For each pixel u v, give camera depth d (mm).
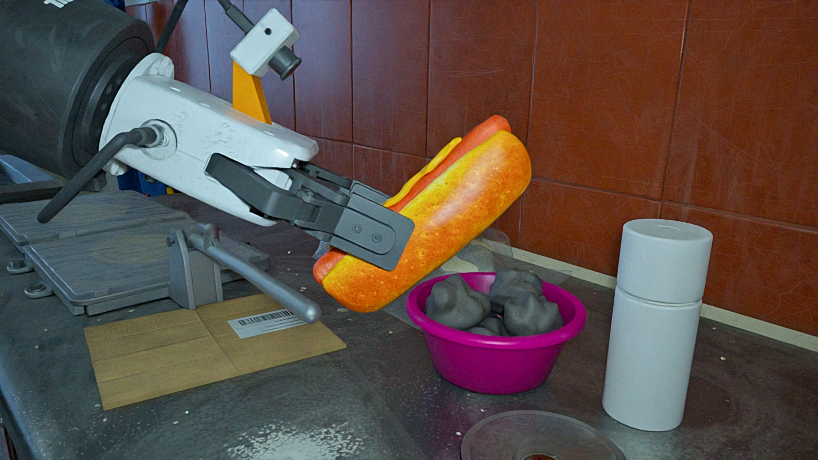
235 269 603
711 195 684
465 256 765
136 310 690
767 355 611
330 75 1183
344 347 609
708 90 666
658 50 699
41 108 294
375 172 1131
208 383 538
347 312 695
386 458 442
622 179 761
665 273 444
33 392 515
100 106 319
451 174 340
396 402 515
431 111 992
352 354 597
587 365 584
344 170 1205
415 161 1043
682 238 440
